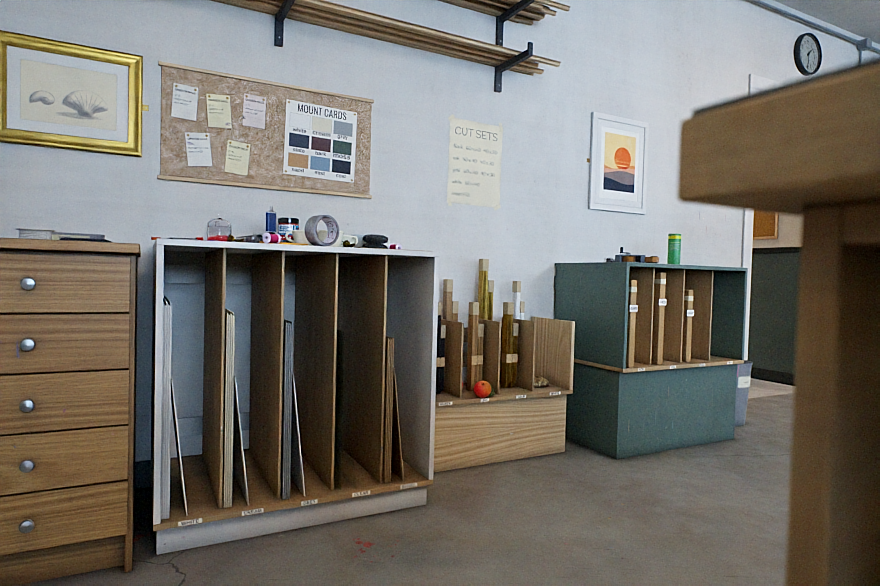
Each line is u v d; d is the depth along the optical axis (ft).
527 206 9.403
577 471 7.851
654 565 5.315
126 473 4.864
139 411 6.830
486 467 7.915
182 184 6.956
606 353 8.590
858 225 0.796
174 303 6.964
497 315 9.206
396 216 8.306
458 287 8.843
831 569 0.836
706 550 5.639
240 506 5.611
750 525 6.249
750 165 0.766
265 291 6.484
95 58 6.431
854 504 0.859
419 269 6.748
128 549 4.948
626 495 7.024
